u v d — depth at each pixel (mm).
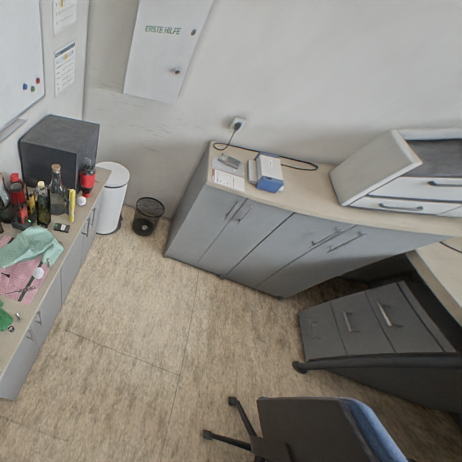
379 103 1259
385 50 1157
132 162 2065
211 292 1958
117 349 1710
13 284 1077
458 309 1107
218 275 2045
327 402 785
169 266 2096
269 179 1268
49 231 1233
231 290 1968
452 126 1279
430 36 1124
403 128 1305
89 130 1247
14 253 1154
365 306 1422
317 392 1537
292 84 1277
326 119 1336
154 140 1821
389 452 687
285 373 1596
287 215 1332
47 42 1093
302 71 1238
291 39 1183
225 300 1917
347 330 1453
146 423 1441
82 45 1434
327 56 1192
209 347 1706
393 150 1155
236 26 1201
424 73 1183
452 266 1223
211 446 1365
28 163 1283
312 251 1443
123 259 2130
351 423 729
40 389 1560
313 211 1229
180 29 1174
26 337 1171
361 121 1313
